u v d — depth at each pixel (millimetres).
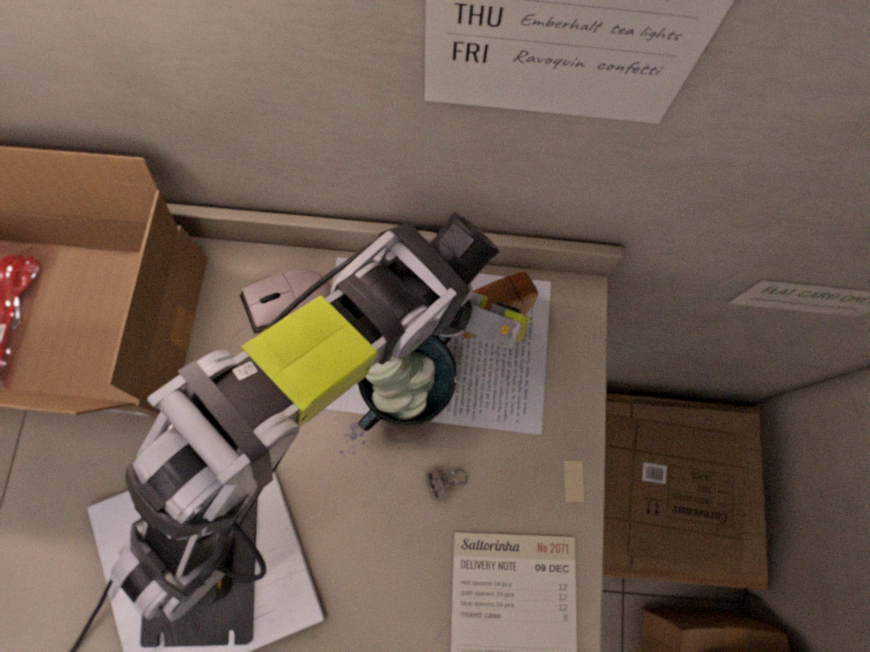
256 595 694
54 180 674
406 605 707
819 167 571
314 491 743
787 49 436
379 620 701
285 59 502
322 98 548
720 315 994
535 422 772
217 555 463
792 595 1357
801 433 1392
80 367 778
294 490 742
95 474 743
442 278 495
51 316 797
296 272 753
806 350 1131
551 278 830
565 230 755
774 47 436
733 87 481
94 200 699
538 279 829
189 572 529
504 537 728
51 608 697
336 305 477
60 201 706
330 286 821
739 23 418
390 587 712
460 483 747
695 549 1378
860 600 1141
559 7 420
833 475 1264
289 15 454
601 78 484
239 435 390
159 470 415
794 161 567
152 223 626
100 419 763
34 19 478
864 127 508
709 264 808
